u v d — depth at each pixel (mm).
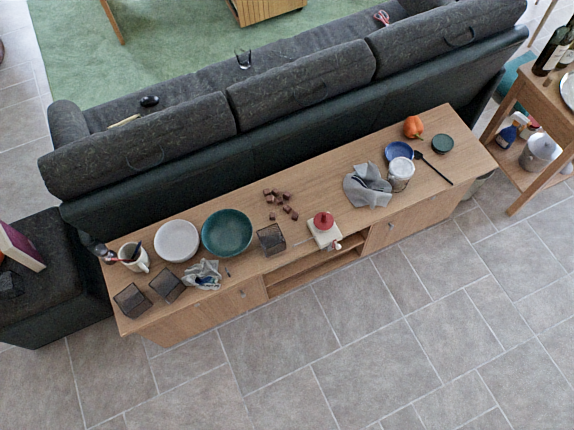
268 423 1845
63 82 2721
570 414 1827
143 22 2939
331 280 2114
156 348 1996
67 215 1419
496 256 2143
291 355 1965
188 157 1493
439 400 1865
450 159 1673
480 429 1812
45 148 2513
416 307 2044
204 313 1747
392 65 1601
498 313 2021
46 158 1382
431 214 1988
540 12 2885
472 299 2053
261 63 2216
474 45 1685
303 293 2090
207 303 1659
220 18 2930
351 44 1563
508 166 2149
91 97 2654
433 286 2086
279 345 1986
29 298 1665
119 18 2963
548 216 2231
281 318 2040
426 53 1633
